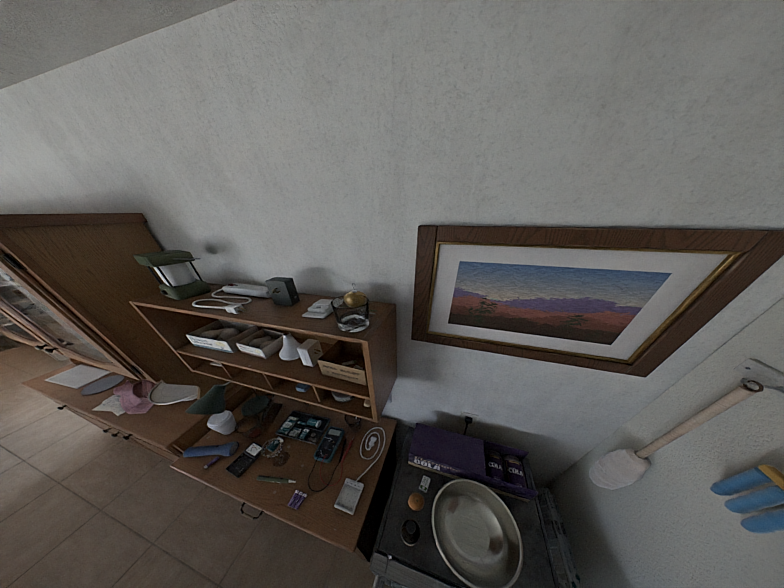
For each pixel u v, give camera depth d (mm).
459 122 384
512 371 680
